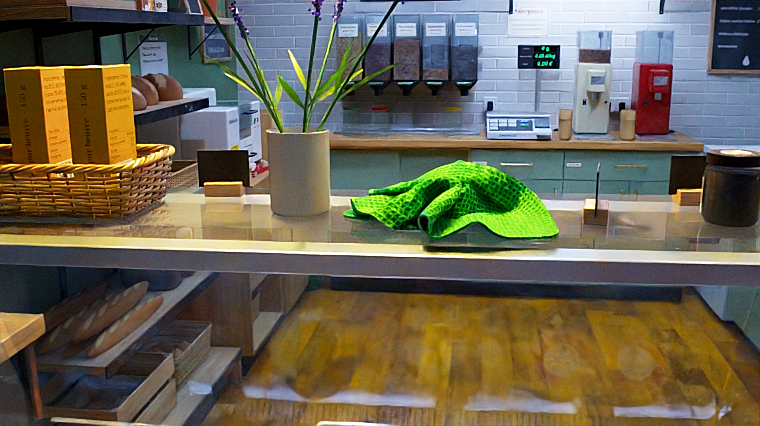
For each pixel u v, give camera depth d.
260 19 4.579
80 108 0.892
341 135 4.294
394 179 4.187
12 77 0.893
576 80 4.171
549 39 4.397
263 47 4.617
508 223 0.843
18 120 0.905
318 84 0.935
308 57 4.597
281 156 0.877
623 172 4.000
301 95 4.656
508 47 4.437
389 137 4.190
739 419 2.874
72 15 1.953
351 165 4.199
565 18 4.358
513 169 4.070
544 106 4.489
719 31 4.259
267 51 4.619
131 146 0.959
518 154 4.048
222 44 4.369
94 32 2.875
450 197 0.816
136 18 2.327
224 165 1.013
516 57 4.444
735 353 3.479
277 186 0.890
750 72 4.277
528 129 4.041
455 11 4.427
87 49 2.840
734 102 4.346
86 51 2.833
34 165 0.865
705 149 4.103
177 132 3.129
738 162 0.800
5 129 2.049
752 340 3.348
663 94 4.072
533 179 4.076
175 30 3.702
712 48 4.275
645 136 4.061
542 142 3.997
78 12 1.982
